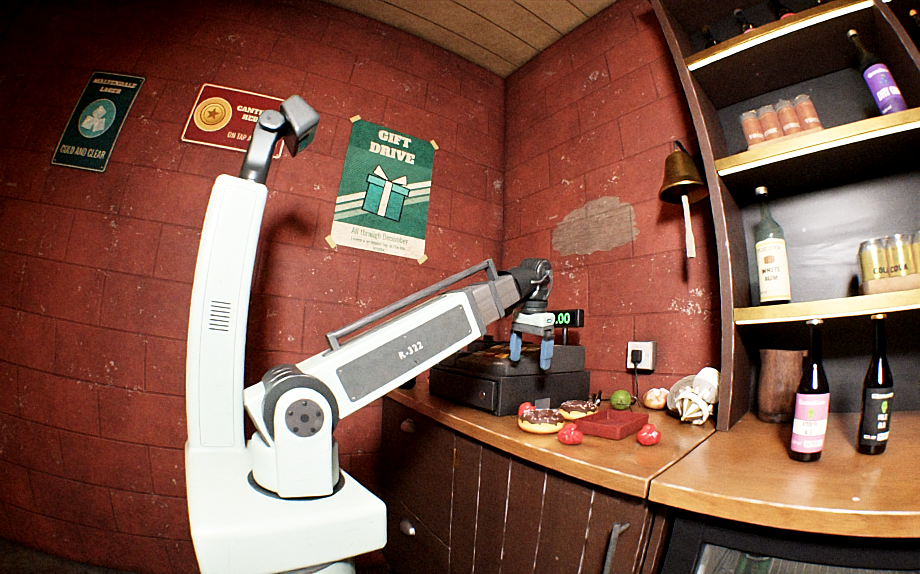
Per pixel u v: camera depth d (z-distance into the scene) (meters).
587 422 0.667
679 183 0.780
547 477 0.581
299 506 0.360
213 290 0.492
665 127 1.055
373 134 1.429
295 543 0.313
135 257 0.834
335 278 1.281
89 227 0.718
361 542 0.377
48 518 0.391
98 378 0.695
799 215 0.650
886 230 0.426
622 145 1.217
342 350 0.500
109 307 0.757
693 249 0.798
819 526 0.183
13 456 0.362
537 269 0.774
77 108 0.642
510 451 0.642
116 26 0.692
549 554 0.526
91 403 0.659
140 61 0.801
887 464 0.194
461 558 0.741
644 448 0.540
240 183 0.535
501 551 0.631
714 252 0.886
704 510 0.315
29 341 0.518
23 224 0.519
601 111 1.316
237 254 0.528
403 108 1.531
